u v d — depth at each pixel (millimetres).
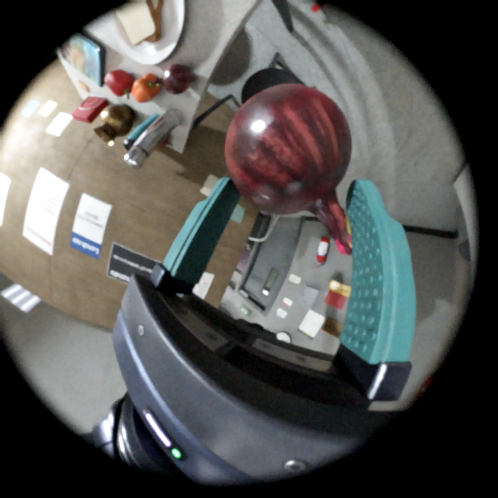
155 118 218
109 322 322
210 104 477
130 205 396
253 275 2383
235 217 728
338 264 1061
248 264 2535
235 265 784
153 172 429
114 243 367
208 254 62
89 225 277
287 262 1864
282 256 2003
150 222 466
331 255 1195
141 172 395
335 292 904
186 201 551
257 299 1989
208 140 543
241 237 777
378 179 371
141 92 91
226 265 743
